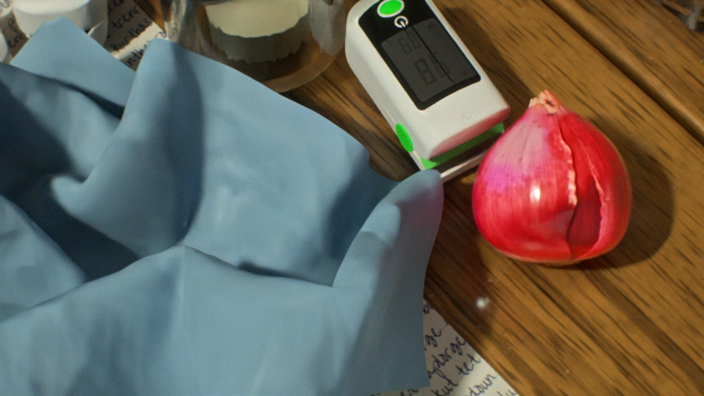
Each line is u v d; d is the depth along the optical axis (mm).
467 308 448
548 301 448
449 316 446
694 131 480
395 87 446
